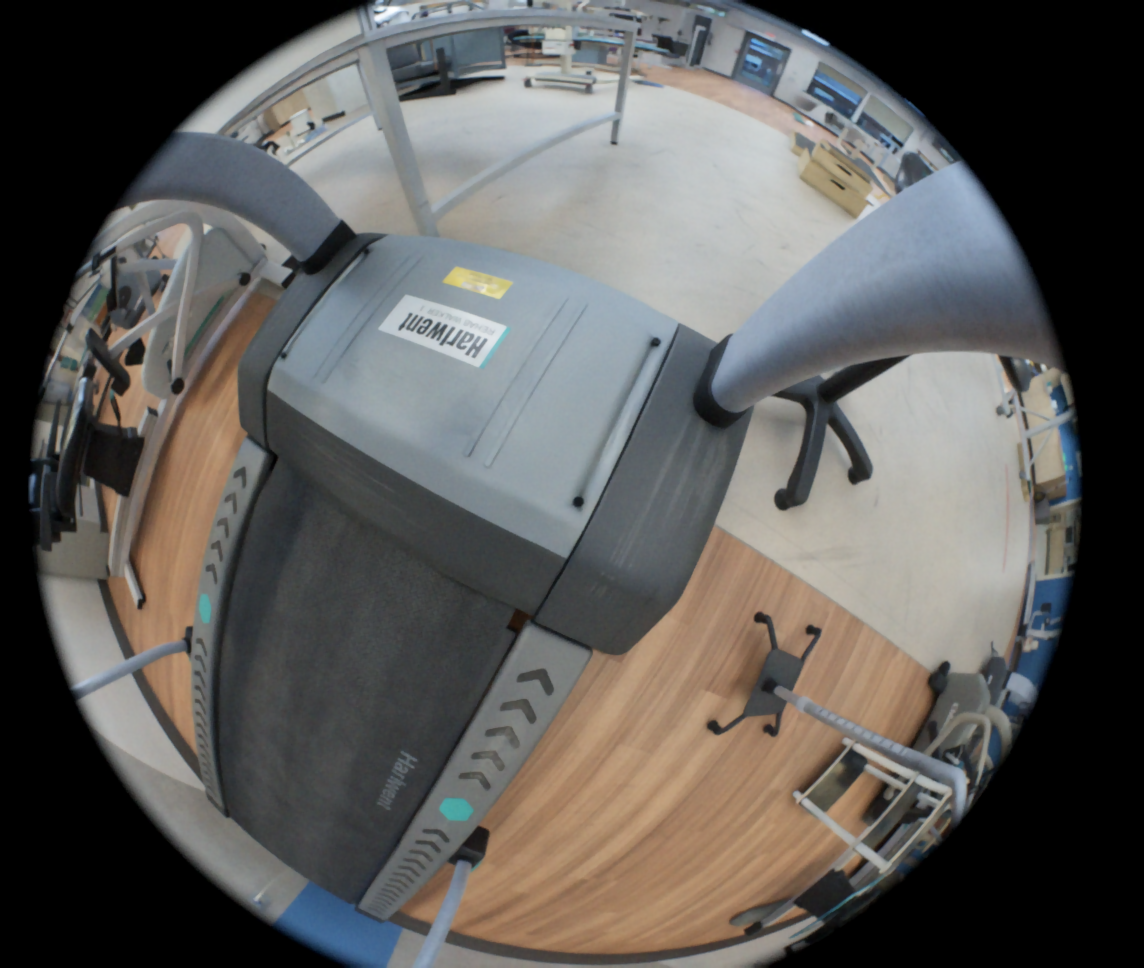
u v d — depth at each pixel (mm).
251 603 485
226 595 485
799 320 189
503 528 422
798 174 1136
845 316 134
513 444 420
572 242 865
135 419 759
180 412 763
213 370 791
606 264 850
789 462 762
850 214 1095
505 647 499
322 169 1049
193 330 647
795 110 2355
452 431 419
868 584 708
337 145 1136
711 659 680
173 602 637
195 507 705
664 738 645
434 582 509
